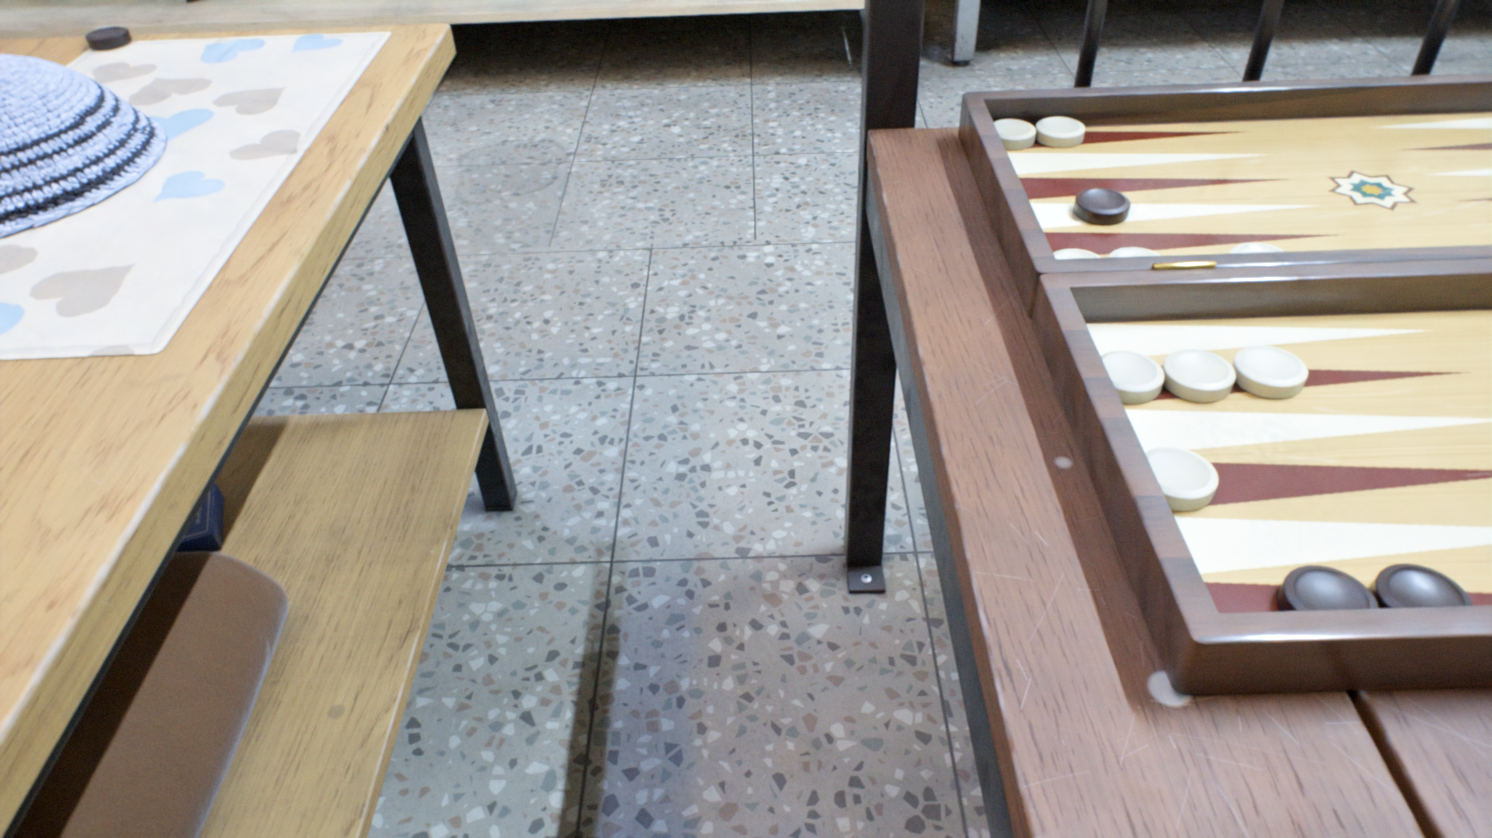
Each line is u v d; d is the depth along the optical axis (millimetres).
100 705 622
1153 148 630
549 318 1324
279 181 585
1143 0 2182
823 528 1021
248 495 881
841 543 1004
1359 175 595
